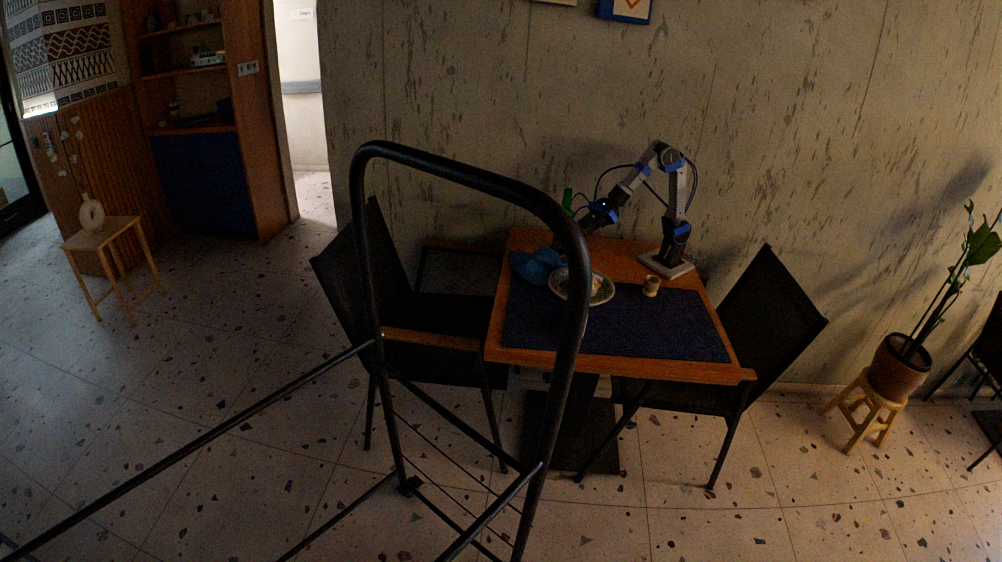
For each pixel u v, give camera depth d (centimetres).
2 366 154.8
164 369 177.5
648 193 144.7
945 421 162.1
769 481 146.2
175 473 133.3
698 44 113.7
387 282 155.6
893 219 130.9
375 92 136.6
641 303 120.4
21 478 108.8
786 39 106.4
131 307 197.9
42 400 144.8
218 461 141.9
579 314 51.6
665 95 124.8
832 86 110.8
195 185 263.3
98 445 134.4
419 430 166.6
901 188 123.4
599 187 146.3
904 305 150.9
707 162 134.8
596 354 102.1
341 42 127.4
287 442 154.6
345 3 119.6
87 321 198.6
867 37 98.3
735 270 156.2
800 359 176.6
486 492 144.9
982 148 104.1
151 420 151.5
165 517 117.4
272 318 218.2
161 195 269.5
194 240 287.3
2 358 159.5
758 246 148.9
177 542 111.0
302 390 178.4
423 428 167.6
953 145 108.0
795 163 128.5
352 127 144.7
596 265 137.8
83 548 97.0
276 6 323.4
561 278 127.3
